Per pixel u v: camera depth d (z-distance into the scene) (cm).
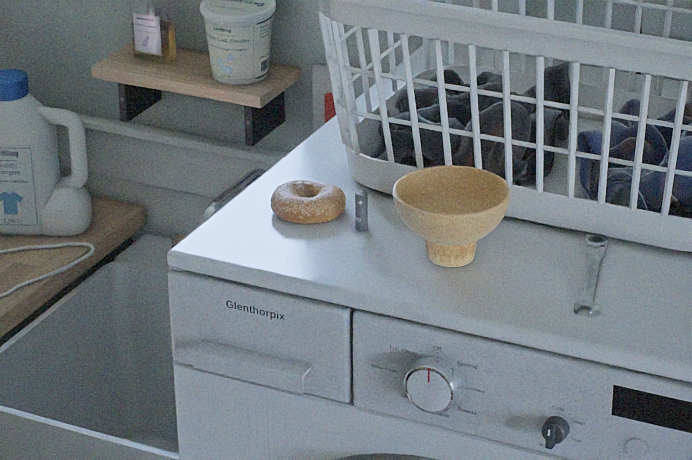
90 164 325.6
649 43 200.6
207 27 290.7
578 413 200.7
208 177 315.7
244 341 216.6
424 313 204.3
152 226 326.7
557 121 233.7
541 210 219.5
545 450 204.6
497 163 224.5
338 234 219.8
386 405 211.5
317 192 225.9
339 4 216.9
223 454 226.0
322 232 220.3
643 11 270.3
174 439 328.0
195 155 314.9
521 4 247.1
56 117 308.7
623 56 204.0
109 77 300.0
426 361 204.9
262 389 219.0
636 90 257.6
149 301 317.1
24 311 297.2
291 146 307.0
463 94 240.0
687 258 213.7
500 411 205.1
